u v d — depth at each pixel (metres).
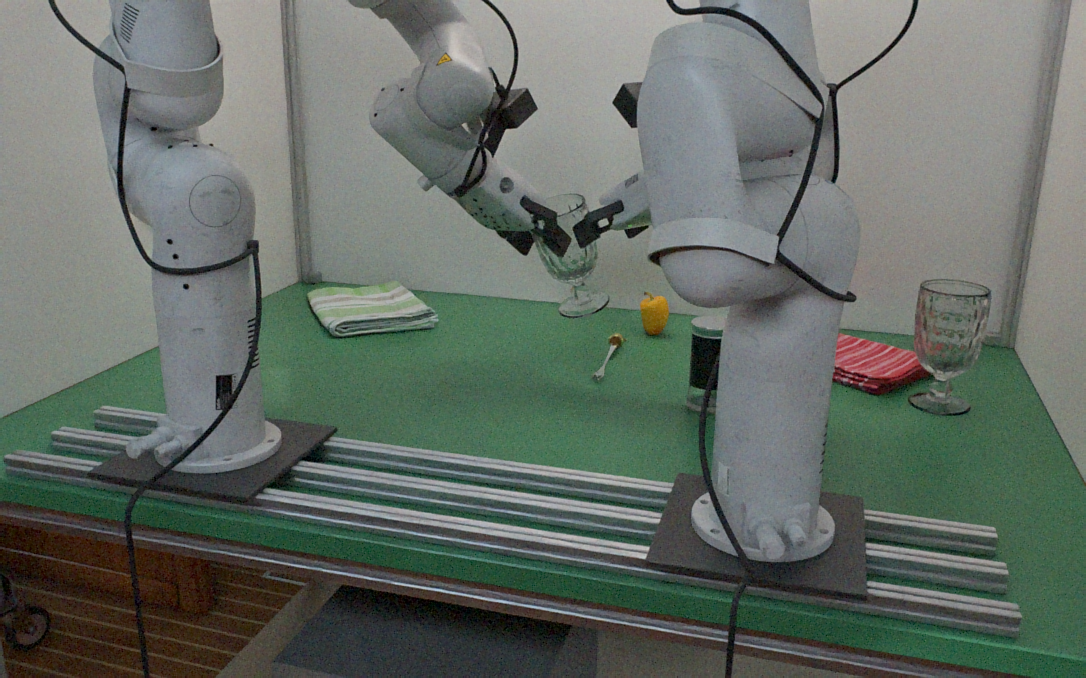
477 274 1.707
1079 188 1.185
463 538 0.889
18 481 1.004
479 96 1.086
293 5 1.651
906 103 1.440
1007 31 1.378
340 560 0.928
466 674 1.210
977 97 1.412
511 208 1.210
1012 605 0.778
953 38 1.399
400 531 0.902
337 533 0.912
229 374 0.963
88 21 1.233
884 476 1.047
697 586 0.835
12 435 1.114
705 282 0.726
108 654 2.057
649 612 0.851
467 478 1.019
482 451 1.092
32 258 1.183
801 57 0.756
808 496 0.832
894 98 1.443
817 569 0.814
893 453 1.104
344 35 1.649
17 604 2.029
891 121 1.453
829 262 0.770
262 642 1.726
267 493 0.946
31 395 1.203
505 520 0.941
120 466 0.981
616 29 1.524
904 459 1.089
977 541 0.890
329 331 1.506
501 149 1.631
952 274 1.491
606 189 1.601
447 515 0.949
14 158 1.143
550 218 1.217
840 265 0.778
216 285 0.933
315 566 0.942
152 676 1.990
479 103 1.093
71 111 1.221
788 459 0.812
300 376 1.314
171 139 0.964
